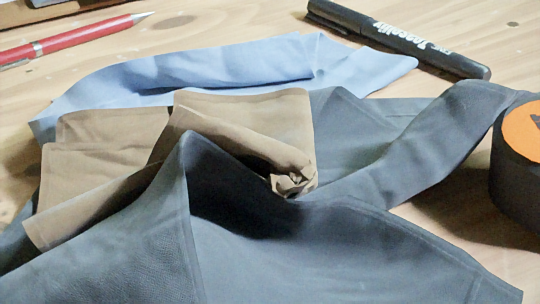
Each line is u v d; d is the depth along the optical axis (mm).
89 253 381
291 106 494
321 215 428
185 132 398
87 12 661
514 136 433
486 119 449
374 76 549
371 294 409
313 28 623
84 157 478
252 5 656
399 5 642
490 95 447
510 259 429
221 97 501
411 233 418
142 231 369
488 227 448
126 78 551
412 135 449
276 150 409
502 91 448
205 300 349
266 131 488
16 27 648
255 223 438
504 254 432
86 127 481
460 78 557
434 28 612
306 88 556
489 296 398
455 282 404
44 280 379
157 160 424
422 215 458
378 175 440
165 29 634
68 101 539
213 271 381
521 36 597
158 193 384
